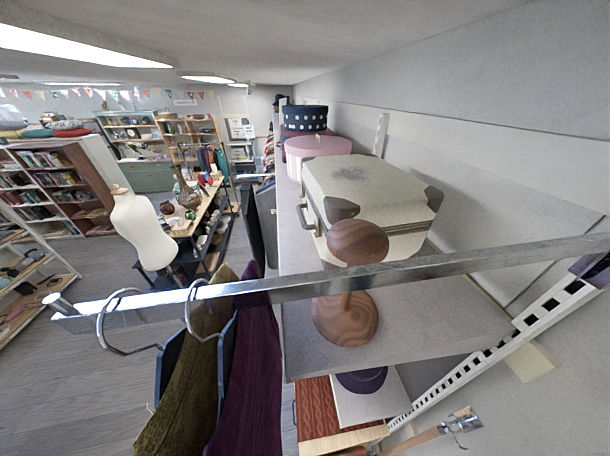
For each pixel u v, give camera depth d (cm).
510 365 41.7
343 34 54.5
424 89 60.1
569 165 30.4
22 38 44.8
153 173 475.7
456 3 35.3
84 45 51.4
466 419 54.6
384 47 70.0
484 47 42.3
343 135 136.7
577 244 20.5
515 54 37.1
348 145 89.4
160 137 455.0
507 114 39.3
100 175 321.9
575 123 30.5
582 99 29.6
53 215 330.5
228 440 17.0
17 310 215.7
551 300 33.9
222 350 19.5
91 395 169.4
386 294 43.1
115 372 183.3
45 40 46.5
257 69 140.3
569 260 32.7
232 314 39.5
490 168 41.8
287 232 62.0
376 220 39.2
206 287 15.7
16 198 297.5
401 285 45.1
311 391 110.7
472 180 47.8
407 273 18.0
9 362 189.8
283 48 72.3
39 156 274.6
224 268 38.3
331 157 63.5
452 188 53.7
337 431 97.6
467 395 55.4
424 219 42.4
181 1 34.9
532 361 37.7
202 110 453.4
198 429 22.1
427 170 62.1
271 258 206.7
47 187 298.4
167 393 18.6
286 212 72.3
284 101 294.3
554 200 33.7
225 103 453.4
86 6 37.2
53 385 175.1
